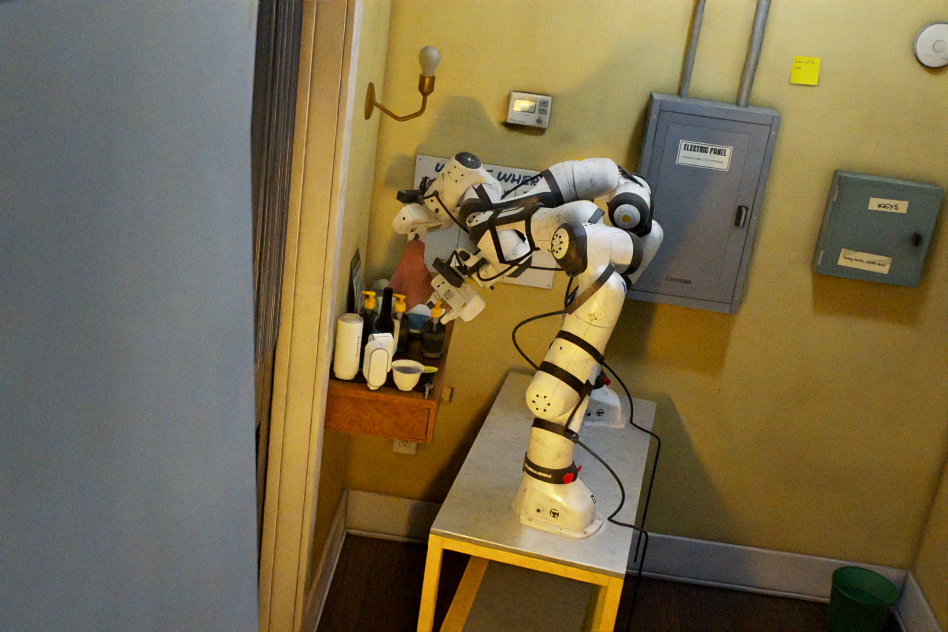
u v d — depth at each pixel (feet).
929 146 11.112
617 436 10.704
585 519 9.040
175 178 4.040
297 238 8.904
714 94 11.056
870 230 11.185
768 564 12.786
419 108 11.269
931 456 12.271
